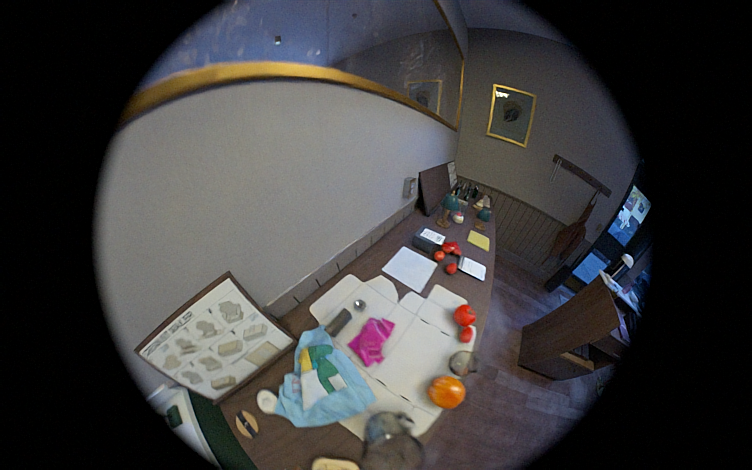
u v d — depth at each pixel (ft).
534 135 2.449
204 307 0.567
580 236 2.120
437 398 0.659
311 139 0.906
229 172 0.568
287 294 1.356
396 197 2.427
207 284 0.625
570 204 2.352
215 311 0.633
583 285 2.471
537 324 2.279
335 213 1.494
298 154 0.893
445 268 2.022
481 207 3.765
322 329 1.292
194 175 0.391
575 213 2.258
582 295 1.069
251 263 0.927
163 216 0.285
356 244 2.047
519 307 3.523
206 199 0.506
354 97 0.939
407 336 1.293
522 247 4.725
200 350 0.446
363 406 0.705
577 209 2.139
